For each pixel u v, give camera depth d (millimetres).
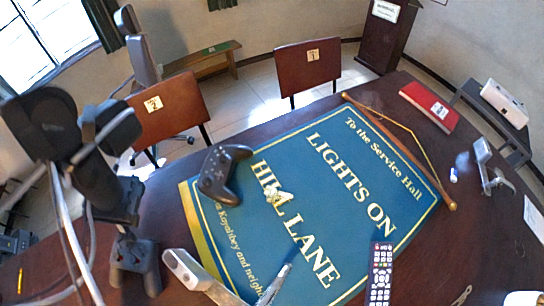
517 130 431
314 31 2289
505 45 973
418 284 242
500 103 469
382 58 1894
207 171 377
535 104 868
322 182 394
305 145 455
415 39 2157
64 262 230
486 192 316
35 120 61
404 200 354
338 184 389
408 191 366
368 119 496
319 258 299
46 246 238
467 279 219
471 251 253
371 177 395
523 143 382
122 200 194
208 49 1655
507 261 207
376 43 1849
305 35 2279
